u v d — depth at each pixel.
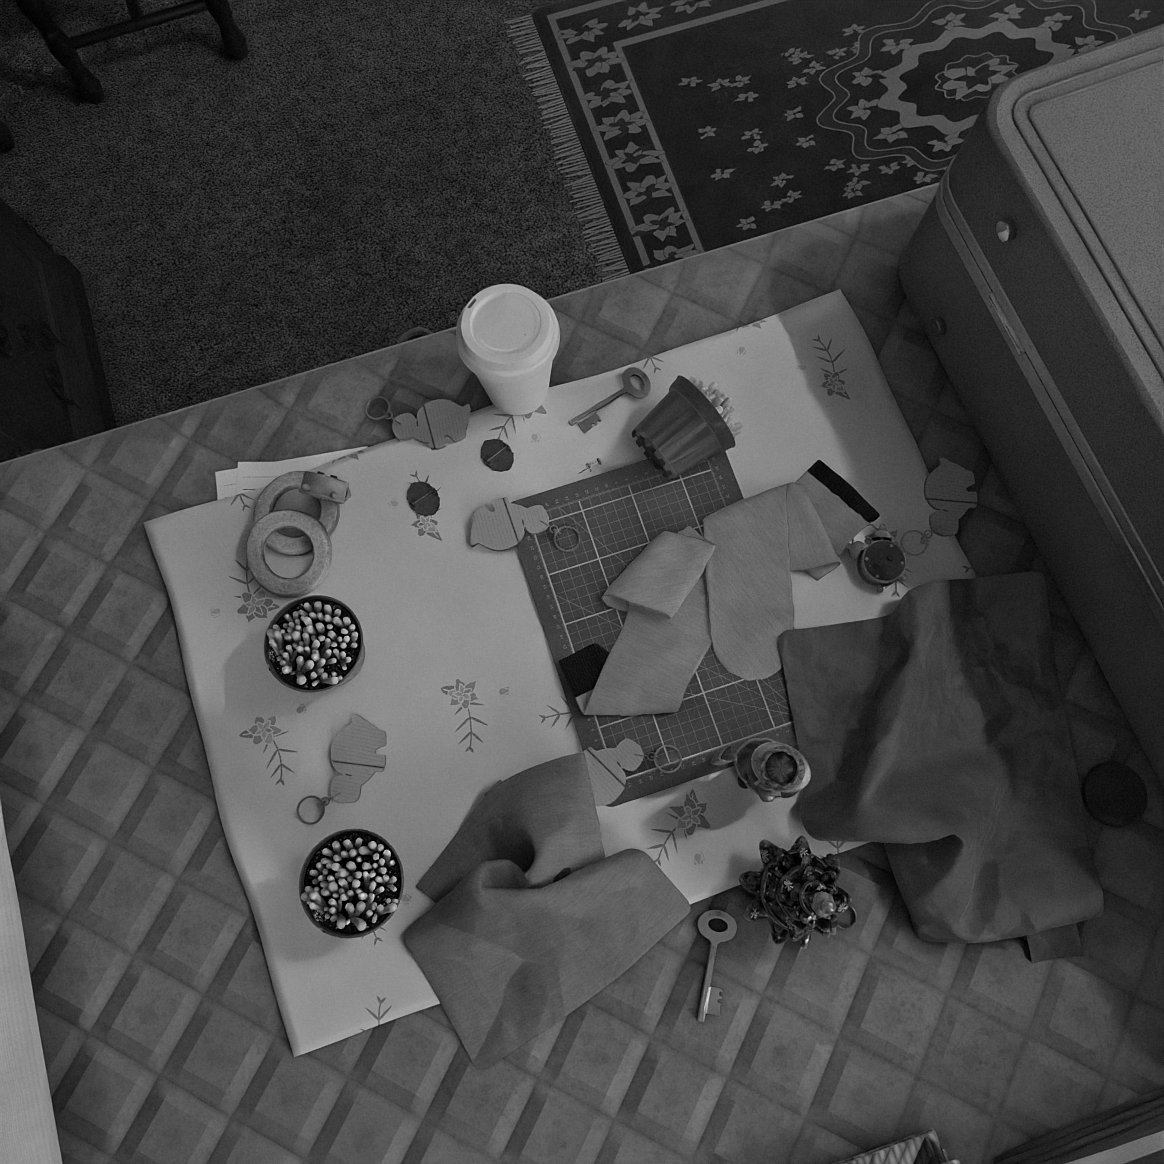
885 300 0.986
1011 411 0.874
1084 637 0.903
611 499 0.930
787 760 0.744
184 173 1.733
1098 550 0.825
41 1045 0.774
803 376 0.963
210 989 0.832
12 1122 0.722
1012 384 0.857
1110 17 1.799
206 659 0.897
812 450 0.944
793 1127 0.805
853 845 0.855
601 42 1.790
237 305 1.670
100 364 1.636
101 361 1.645
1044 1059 0.817
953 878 0.790
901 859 0.823
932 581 0.912
